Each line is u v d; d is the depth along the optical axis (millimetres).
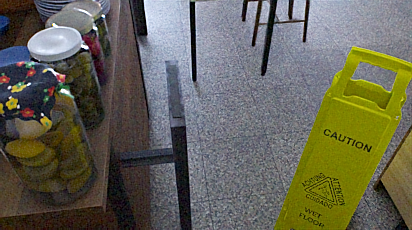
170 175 1893
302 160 1393
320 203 1441
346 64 1123
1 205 673
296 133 2115
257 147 2036
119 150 975
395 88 1081
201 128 2138
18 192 694
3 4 1145
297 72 2534
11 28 1119
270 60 2634
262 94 2363
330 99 1208
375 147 1200
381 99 1247
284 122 2180
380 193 1824
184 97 2335
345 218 1422
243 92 2375
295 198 1498
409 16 3113
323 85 2434
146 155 942
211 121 2180
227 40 2820
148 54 2676
